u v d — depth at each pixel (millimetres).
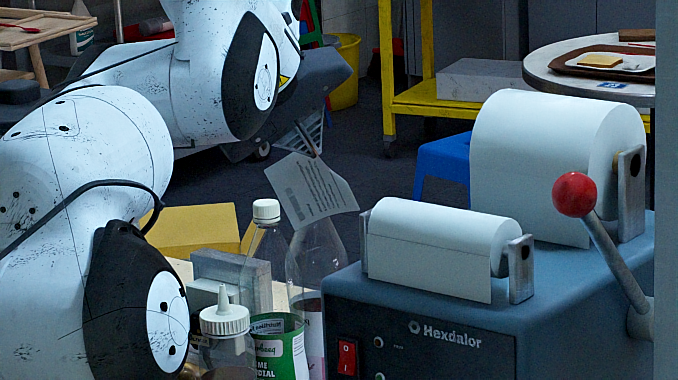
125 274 1143
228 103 1485
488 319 1452
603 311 1531
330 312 1556
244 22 1515
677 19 1282
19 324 1145
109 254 1157
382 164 6428
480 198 1650
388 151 6469
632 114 1618
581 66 4427
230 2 1509
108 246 1163
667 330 1356
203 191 6206
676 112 1302
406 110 6408
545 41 7082
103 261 1152
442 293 1497
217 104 1485
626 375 1583
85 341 1131
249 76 1492
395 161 6458
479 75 6317
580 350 1508
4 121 1936
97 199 1208
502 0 7040
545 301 1473
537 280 1523
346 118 7096
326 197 1826
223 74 1483
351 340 1542
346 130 6916
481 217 1479
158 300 1149
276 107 1688
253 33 1512
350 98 7267
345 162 6477
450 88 6381
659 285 1350
